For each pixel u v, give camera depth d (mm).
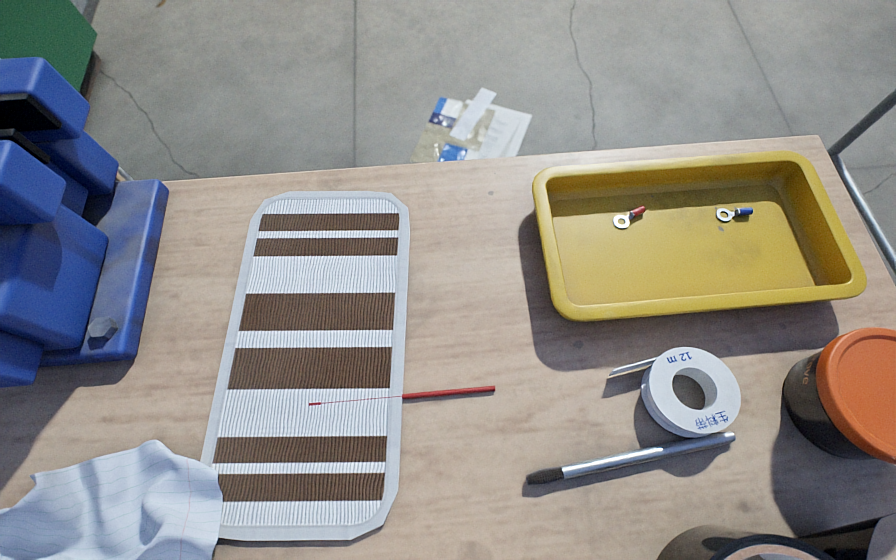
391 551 250
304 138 1488
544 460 269
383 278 312
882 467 267
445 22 1708
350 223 330
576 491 262
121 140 1485
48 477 233
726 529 233
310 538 250
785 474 266
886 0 1756
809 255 318
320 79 1593
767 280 311
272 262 317
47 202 240
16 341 247
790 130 1501
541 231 302
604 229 327
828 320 304
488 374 289
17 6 1247
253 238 325
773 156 327
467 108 1535
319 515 254
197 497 256
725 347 296
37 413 280
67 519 241
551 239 300
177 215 336
